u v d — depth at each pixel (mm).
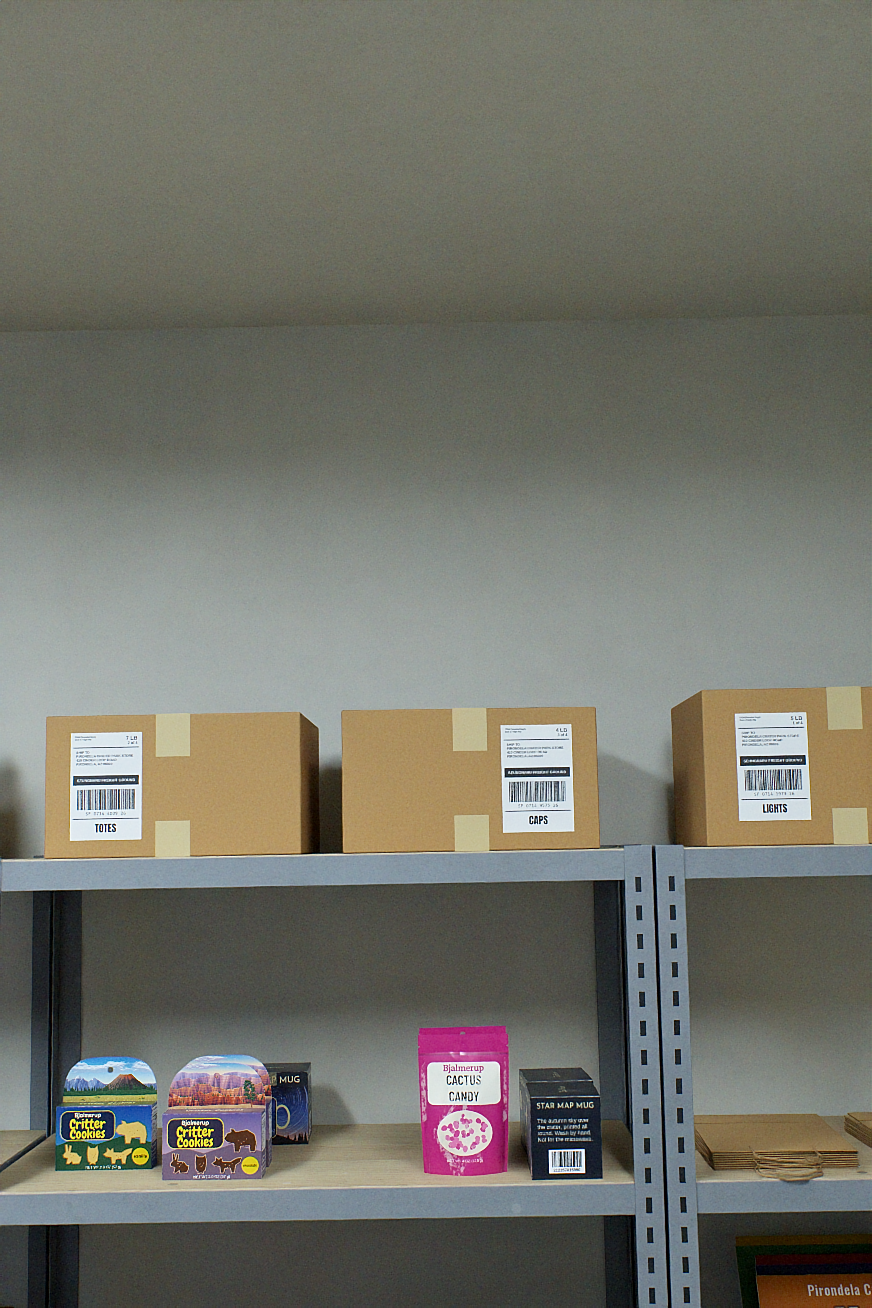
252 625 2568
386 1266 2441
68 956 2498
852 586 2567
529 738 2140
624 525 2583
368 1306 2434
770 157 2012
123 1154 2145
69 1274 2438
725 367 2615
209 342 2627
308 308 2545
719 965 2494
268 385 2617
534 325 2626
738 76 1796
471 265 2369
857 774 2127
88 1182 2066
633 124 1912
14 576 2581
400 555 2580
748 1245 2346
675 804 2408
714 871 2056
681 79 1800
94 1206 2010
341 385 2616
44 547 2587
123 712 2552
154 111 1855
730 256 2352
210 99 1828
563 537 2581
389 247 2291
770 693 2142
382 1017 2488
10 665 2563
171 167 2008
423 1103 2097
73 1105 2163
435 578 2575
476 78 1789
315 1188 2013
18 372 2624
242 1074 2123
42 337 2631
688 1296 1987
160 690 2556
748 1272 2324
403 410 2610
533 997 2490
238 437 2607
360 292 2476
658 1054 2025
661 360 2617
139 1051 2485
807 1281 2180
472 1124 2078
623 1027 2442
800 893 2507
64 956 2498
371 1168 2121
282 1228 2449
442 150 1974
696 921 2503
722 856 2058
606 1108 2462
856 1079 2470
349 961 2499
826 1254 2292
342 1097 2473
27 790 2537
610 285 2466
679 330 2623
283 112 1863
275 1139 2300
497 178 2060
